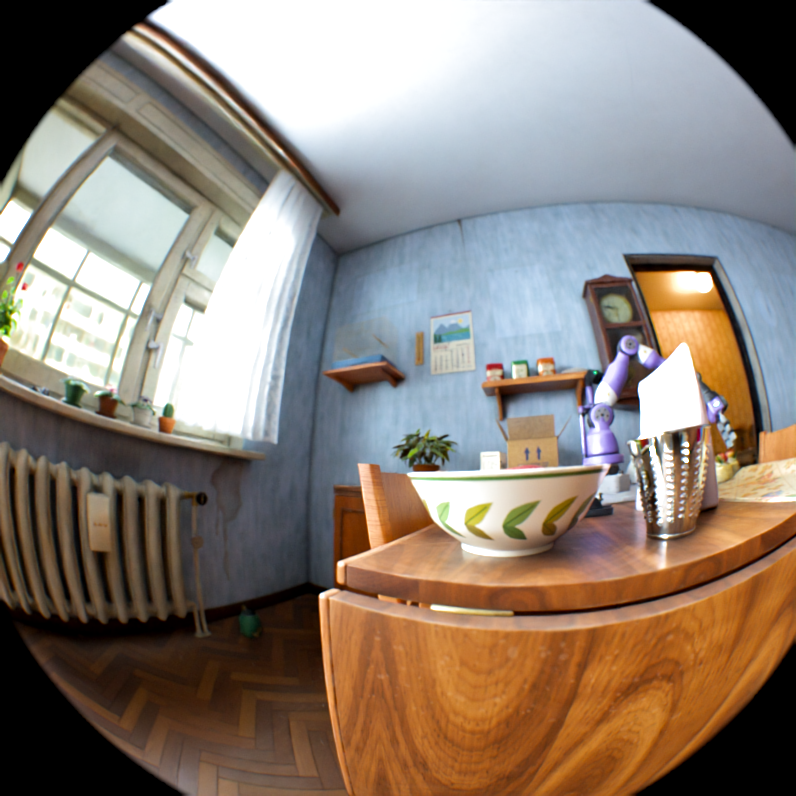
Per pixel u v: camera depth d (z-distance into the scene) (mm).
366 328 1886
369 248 2125
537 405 1332
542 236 1555
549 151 1180
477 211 1770
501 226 1696
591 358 1272
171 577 667
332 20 424
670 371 301
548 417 892
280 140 1147
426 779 83
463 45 603
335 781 172
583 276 1386
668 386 311
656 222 1228
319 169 1415
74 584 266
